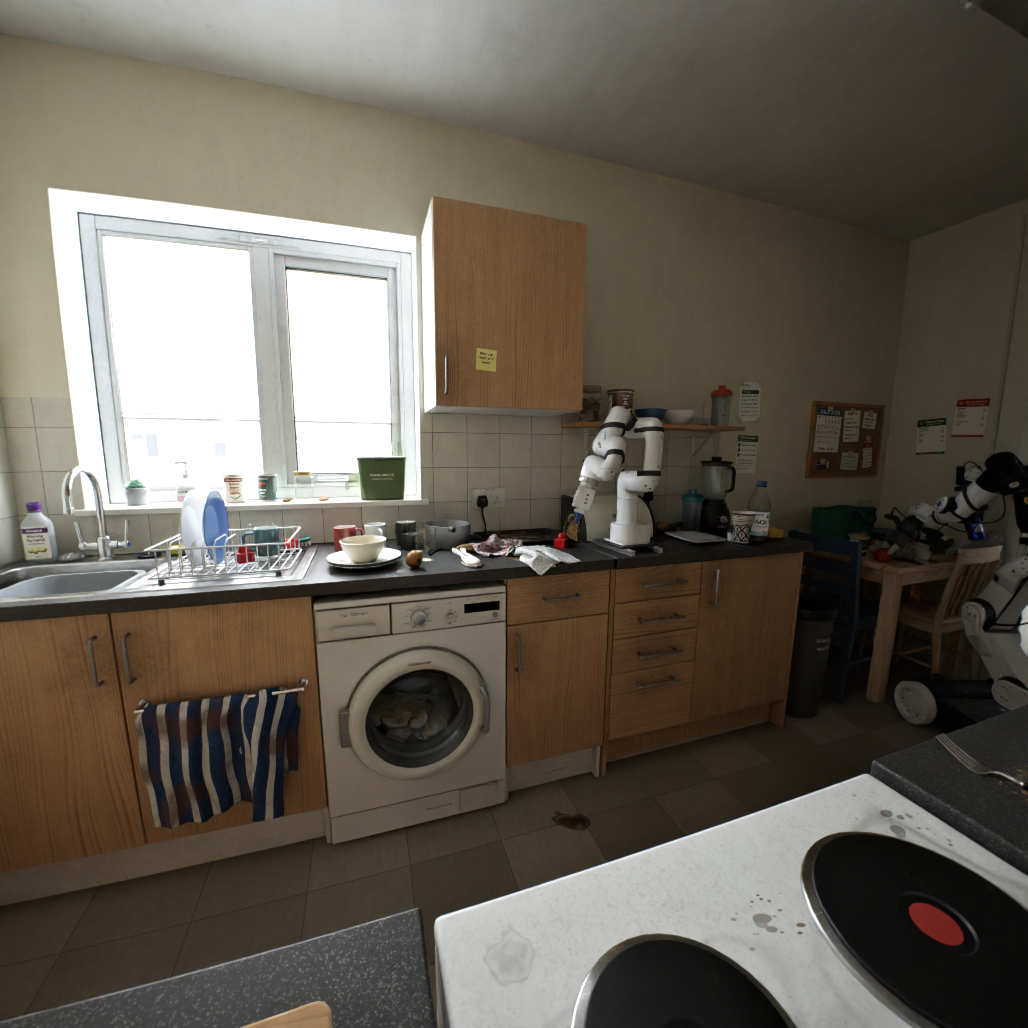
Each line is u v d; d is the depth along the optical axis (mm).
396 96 1594
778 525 2615
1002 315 2253
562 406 1725
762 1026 288
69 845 1176
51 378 1461
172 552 1549
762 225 2276
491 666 1499
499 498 2000
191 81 1460
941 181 2030
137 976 1040
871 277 2574
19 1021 278
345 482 1960
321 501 1813
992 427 2319
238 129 1523
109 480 1688
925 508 2119
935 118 1638
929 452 2602
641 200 2043
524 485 2065
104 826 1198
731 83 1517
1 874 1178
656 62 1440
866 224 2454
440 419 1899
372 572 1385
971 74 1429
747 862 421
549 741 1629
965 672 2460
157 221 1621
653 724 1801
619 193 2004
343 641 1329
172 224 1633
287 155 1582
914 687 2060
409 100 1614
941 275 2495
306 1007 281
